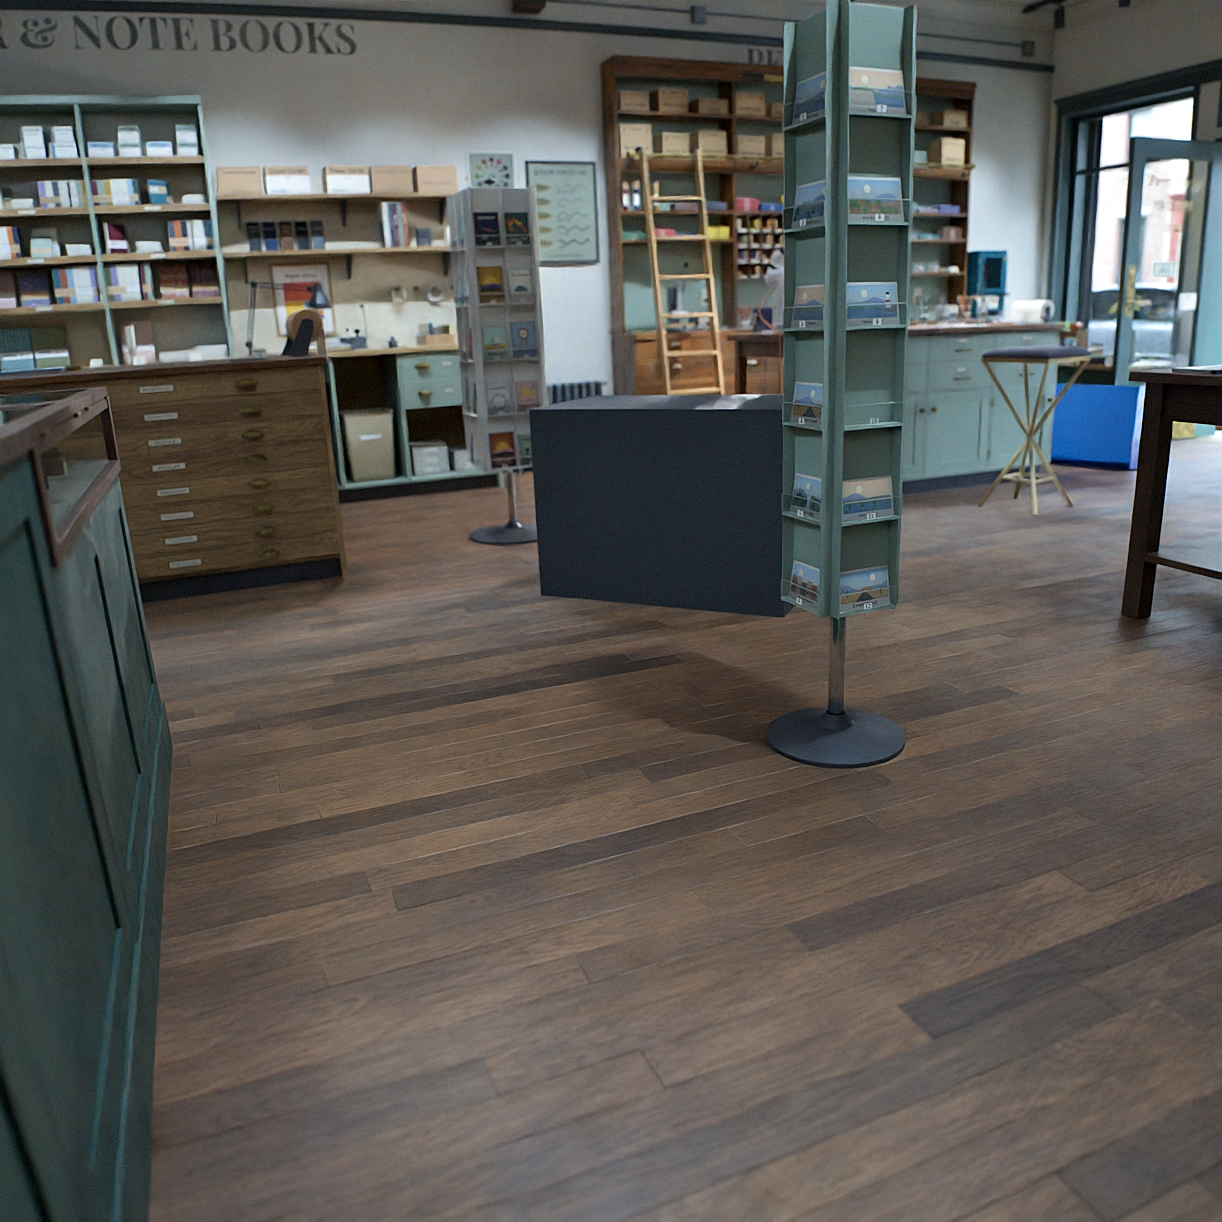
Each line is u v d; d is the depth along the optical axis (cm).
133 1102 116.6
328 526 399.5
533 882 180.5
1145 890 167.7
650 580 347.0
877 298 198.3
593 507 348.5
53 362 546.0
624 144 629.3
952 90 706.6
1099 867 175.5
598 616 339.9
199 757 239.9
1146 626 303.7
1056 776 210.5
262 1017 146.7
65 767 120.0
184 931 169.0
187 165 546.1
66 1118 88.2
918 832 191.1
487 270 423.8
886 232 196.0
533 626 332.1
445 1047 139.3
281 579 402.6
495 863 187.4
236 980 155.5
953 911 165.4
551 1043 139.3
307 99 570.1
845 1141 119.7
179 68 540.3
